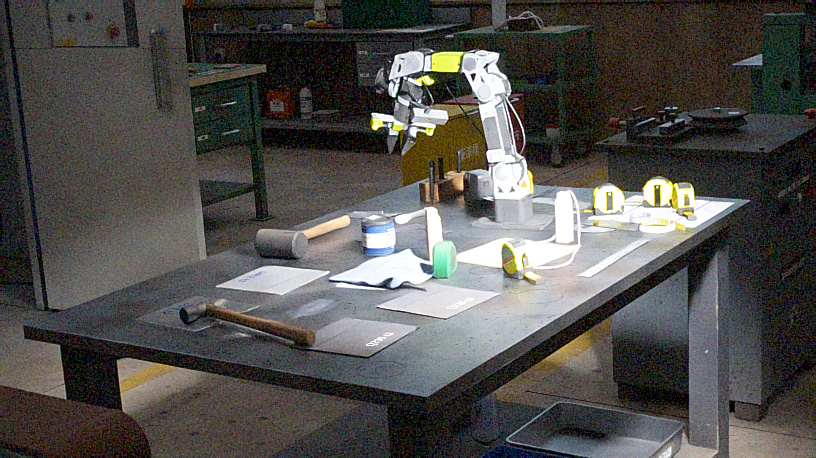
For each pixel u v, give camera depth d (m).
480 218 3.246
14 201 6.675
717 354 3.314
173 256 5.279
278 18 9.856
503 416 3.684
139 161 5.256
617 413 3.485
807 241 4.333
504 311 2.520
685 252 3.128
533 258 2.871
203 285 2.832
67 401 1.869
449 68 3.168
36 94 5.474
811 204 4.337
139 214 5.324
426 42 8.700
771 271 4.049
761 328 4.017
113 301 2.752
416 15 8.950
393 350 2.334
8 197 6.694
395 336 2.401
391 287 2.706
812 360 4.525
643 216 3.188
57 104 5.424
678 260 3.096
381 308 2.584
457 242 3.064
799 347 4.354
